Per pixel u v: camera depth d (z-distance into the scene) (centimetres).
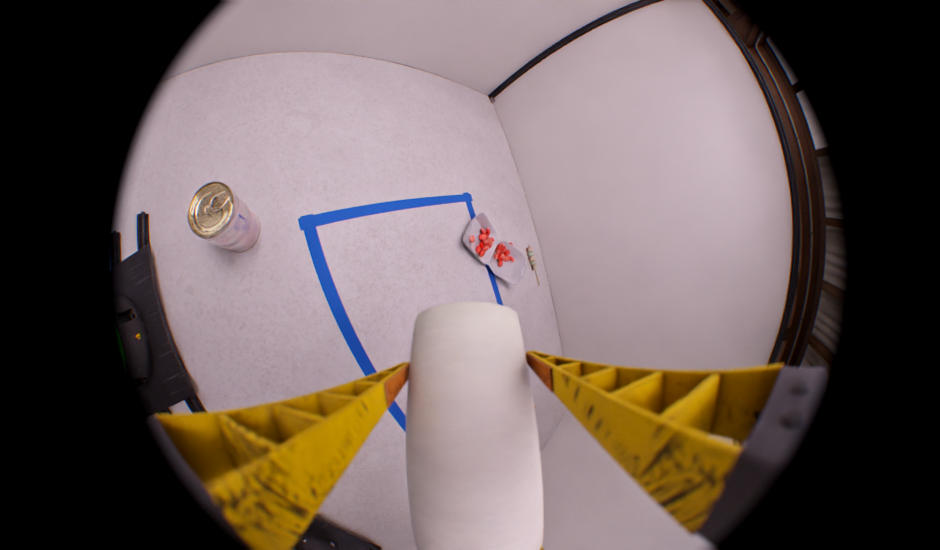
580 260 67.1
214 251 13.6
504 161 67.0
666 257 44.7
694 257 37.9
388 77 35.7
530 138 63.7
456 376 6.7
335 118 27.7
